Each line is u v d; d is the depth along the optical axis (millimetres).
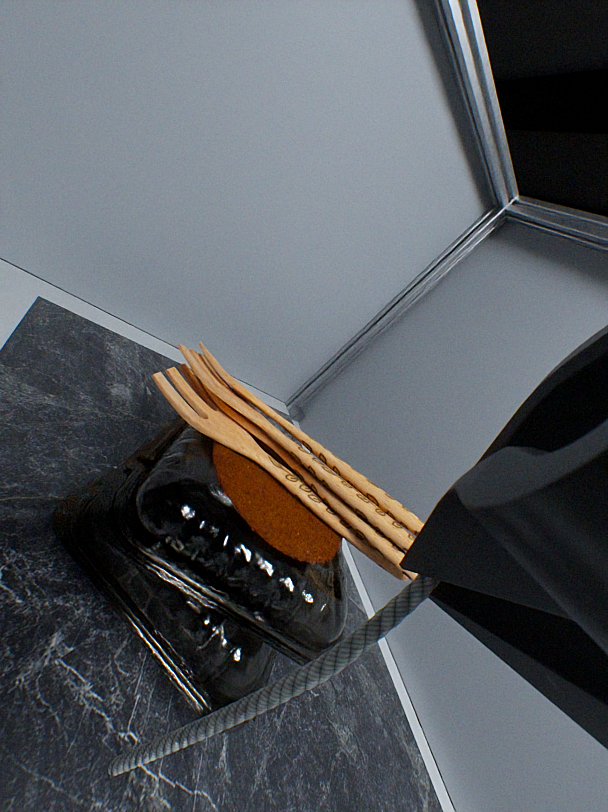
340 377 703
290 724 272
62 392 333
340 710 315
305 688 73
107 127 350
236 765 226
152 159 380
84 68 316
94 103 335
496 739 333
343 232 513
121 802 178
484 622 59
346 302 612
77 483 280
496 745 331
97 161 367
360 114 409
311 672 73
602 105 1106
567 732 302
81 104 333
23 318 362
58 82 318
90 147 357
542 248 494
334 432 654
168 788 195
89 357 396
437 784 341
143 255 450
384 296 629
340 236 516
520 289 494
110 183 384
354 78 383
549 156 1509
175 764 204
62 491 267
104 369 400
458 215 552
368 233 527
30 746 169
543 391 52
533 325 461
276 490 260
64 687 192
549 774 300
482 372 487
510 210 527
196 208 429
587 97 1125
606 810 272
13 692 177
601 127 1165
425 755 355
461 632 386
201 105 360
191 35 322
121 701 206
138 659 227
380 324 640
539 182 1684
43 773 166
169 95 347
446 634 396
